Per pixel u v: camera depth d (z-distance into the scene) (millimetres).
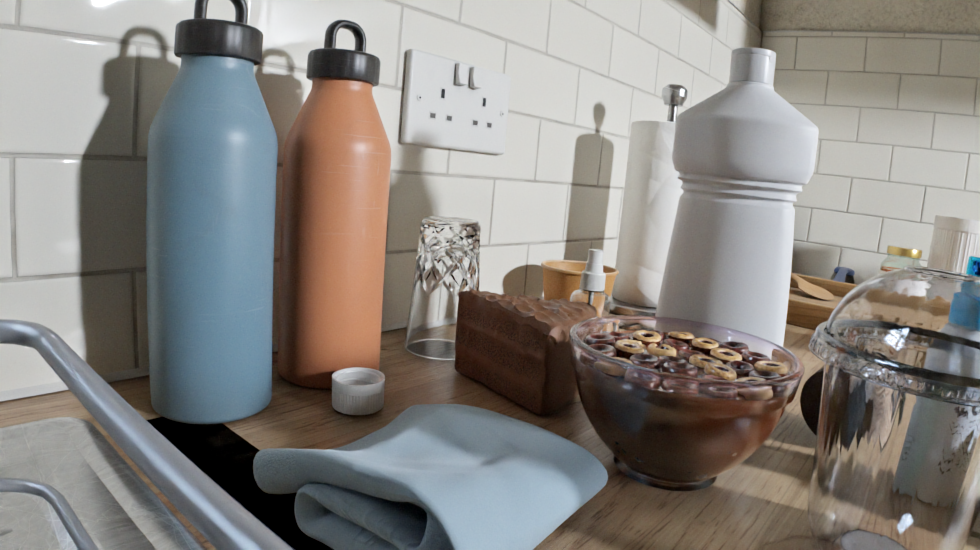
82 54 336
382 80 522
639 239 733
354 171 394
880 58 1146
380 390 384
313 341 408
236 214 328
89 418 328
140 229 386
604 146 835
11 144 315
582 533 272
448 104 577
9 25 300
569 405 430
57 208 342
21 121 317
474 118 608
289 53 448
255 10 419
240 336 342
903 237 1153
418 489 217
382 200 418
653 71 913
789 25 1263
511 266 717
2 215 318
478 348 453
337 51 387
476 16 596
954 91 1063
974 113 1044
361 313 418
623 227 757
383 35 513
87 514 236
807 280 1020
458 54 587
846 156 1211
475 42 602
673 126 698
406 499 220
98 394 106
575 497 270
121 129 364
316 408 384
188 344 329
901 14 1114
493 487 237
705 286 410
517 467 260
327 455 243
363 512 231
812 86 1240
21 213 326
